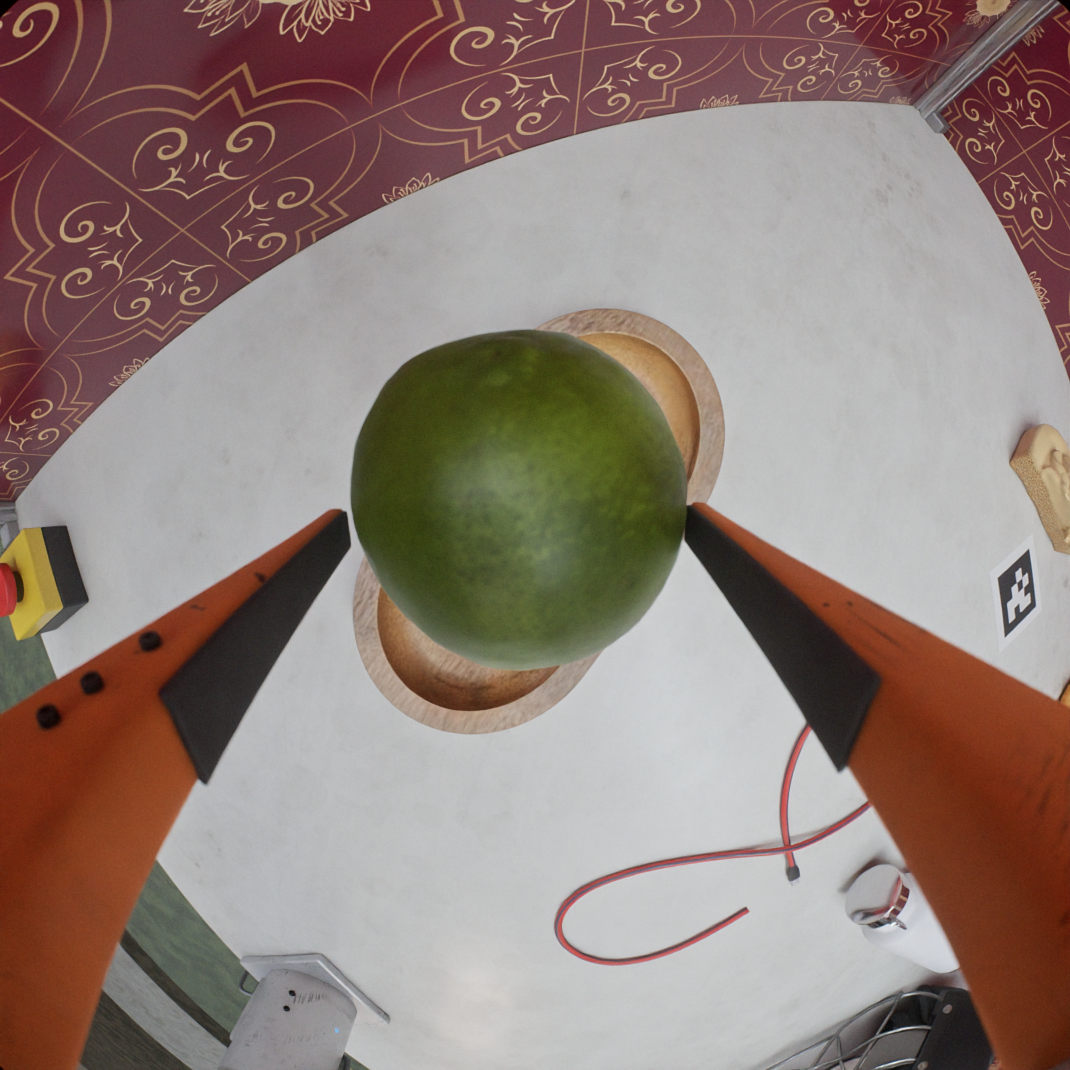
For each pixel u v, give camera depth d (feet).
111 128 0.326
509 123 0.800
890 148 0.894
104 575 0.972
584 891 1.002
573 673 0.874
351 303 0.936
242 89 0.424
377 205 0.908
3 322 0.463
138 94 0.305
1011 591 0.977
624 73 0.716
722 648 0.982
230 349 0.940
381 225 0.924
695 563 0.971
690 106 0.882
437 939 1.034
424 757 0.996
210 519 0.964
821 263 0.927
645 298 0.937
